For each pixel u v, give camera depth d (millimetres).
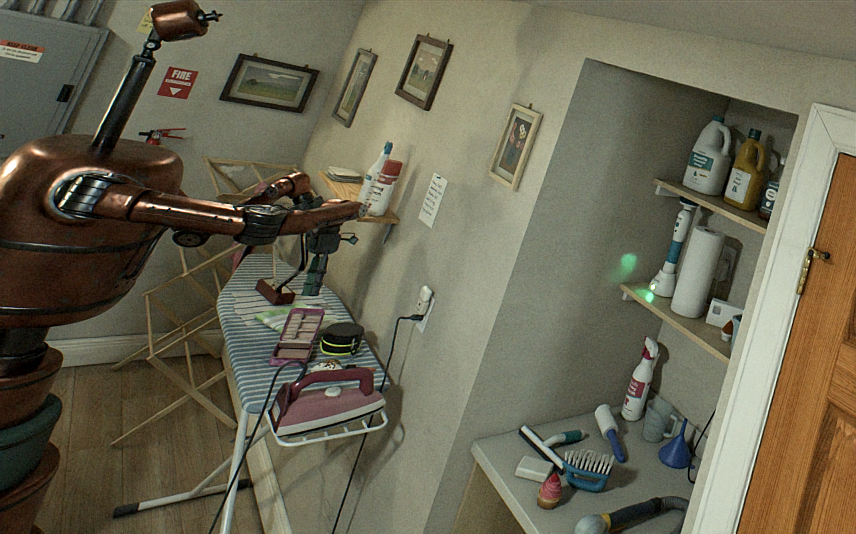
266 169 3211
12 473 1610
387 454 1871
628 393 2075
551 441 1769
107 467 2282
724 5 1011
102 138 1720
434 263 2046
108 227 1635
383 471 1857
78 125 2673
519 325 1790
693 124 2240
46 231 1552
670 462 1873
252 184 3173
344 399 1686
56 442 2324
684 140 2215
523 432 1801
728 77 1435
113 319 2836
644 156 2078
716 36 1486
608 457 1824
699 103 2250
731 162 2272
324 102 3368
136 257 1724
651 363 2107
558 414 1939
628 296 2080
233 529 2183
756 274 1216
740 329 1201
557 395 1927
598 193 1949
